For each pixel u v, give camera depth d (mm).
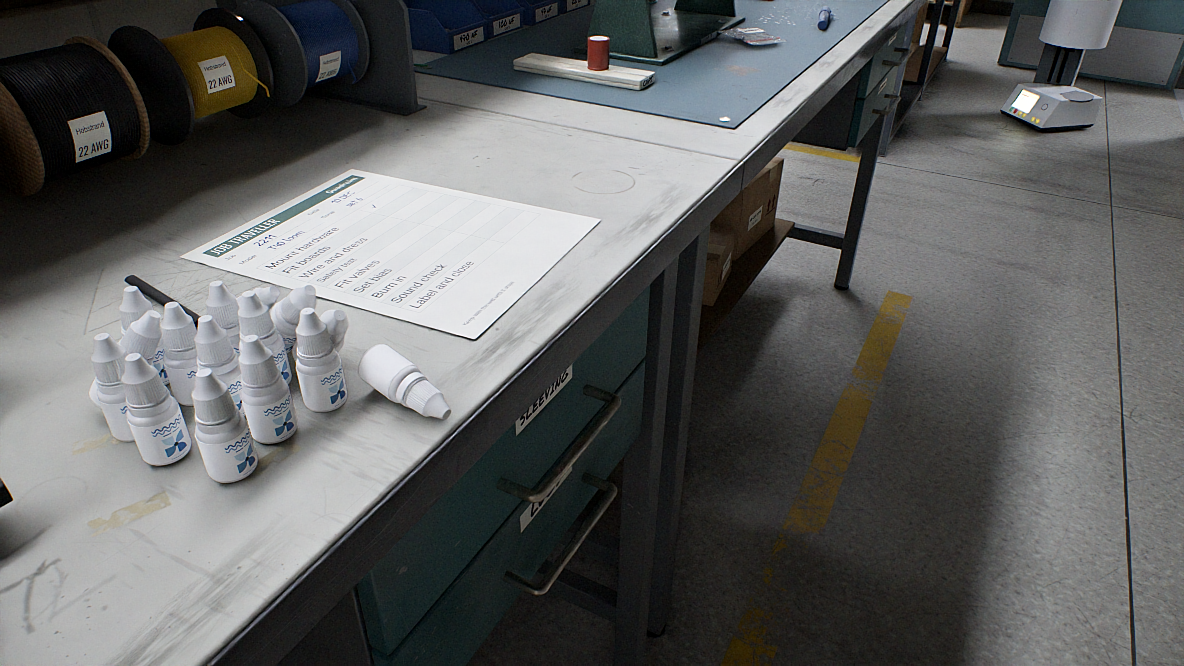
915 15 3097
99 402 437
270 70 793
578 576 1278
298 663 623
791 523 1609
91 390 460
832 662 1343
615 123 939
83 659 334
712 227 2042
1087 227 2836
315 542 390
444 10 1283
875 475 1733
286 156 831
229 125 912
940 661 1348
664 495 1193
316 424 466
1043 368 2087
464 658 650
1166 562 1538
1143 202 3037
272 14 816
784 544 1561
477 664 1329
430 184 774
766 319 2271
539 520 712
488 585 653
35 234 669
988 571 1513
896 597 1459
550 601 1439
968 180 3195
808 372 2055
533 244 666
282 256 640
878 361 2101
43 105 624
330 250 651
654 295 898
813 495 1677
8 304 573
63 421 464
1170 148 3565
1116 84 4457
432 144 869
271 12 816
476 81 1070
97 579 369
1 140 636
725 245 1956
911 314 2308
